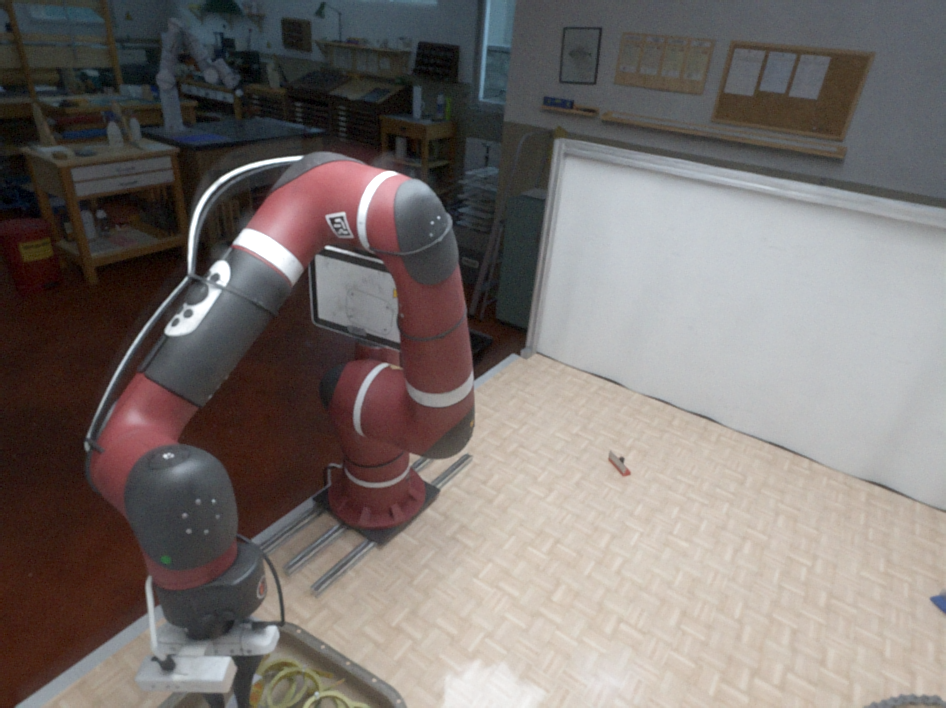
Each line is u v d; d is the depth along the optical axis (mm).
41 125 3936
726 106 3143
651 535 1274
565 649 1022
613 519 1307
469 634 1033
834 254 1358
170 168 4343
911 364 1346
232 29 7883
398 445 984
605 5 3308
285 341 3666
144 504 536
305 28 7066
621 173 1573
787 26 2880
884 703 968
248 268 694
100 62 5851
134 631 991
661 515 1330
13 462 2552
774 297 1470
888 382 1387
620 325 1750
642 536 1269
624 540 1255
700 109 3231
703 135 3190
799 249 1398
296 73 7527
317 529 1214
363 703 871
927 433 1389
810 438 1546
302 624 1024
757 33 2958
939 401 1351
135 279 4285
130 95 5938
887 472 1473
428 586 1113
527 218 3632
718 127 3205
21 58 5287
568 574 1164
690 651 1038
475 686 952
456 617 1060
